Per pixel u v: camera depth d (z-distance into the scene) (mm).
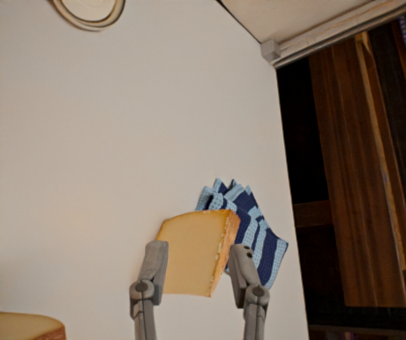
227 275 510
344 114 1547
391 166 1881
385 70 2048
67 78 353
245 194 565
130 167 397
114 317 339
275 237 587
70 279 310
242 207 533
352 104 1526
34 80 322
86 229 334
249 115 690
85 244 330
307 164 2264
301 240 2191
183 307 420
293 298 675
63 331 188
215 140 563
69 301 305
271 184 706
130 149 403
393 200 1777
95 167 358
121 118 402
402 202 1811
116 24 429
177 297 416
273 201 697
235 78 672
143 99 440
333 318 1811
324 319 1798
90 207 343
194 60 562
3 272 265
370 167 1425
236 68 685
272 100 809
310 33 775
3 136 287
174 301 410
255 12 719
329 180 1528
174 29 533
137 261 377
